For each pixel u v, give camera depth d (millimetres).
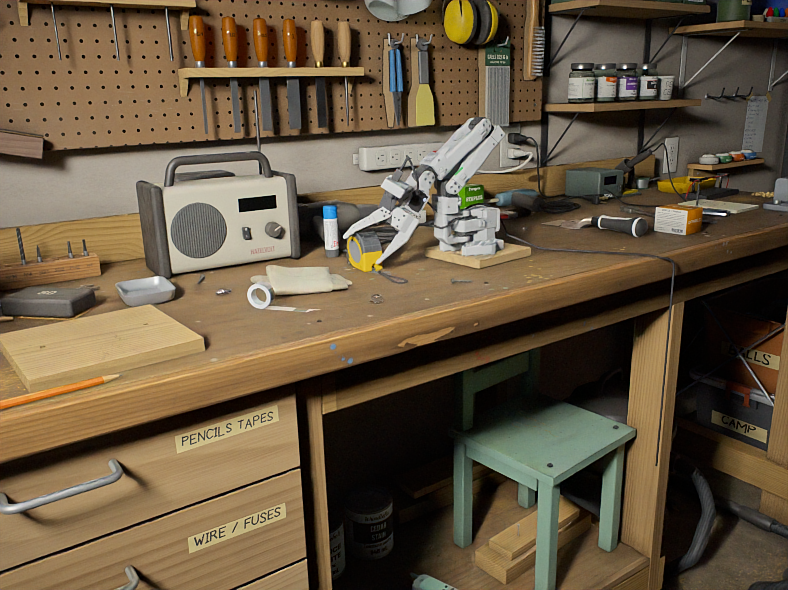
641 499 1525
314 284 1046
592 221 1456
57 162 1240
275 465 889
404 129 1652
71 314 958
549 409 1586
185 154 1367
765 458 1963
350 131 1517
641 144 2170
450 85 1645
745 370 2266
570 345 2188
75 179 1263
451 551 1573
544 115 1901
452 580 1480
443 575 1496
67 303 953
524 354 1600
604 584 1457
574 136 1993
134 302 999
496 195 1775
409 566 1527
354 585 1473
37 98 1161
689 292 1393
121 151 1298
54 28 1153
